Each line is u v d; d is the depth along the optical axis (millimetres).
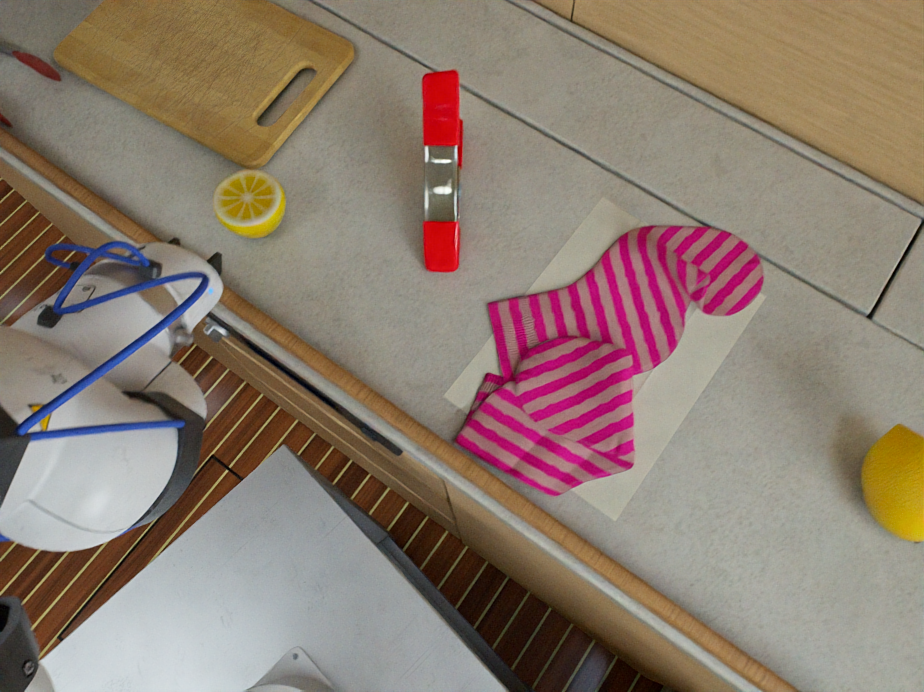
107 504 318
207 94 663
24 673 232
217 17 697
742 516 532
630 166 645
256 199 590
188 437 372
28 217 1701
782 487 540
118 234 626
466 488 543
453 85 550
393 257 614
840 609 508
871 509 508
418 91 677
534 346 579
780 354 578
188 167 650
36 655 245
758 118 666
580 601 838
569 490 541
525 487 542
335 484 1464
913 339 581
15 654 230
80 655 637
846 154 638
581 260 611
